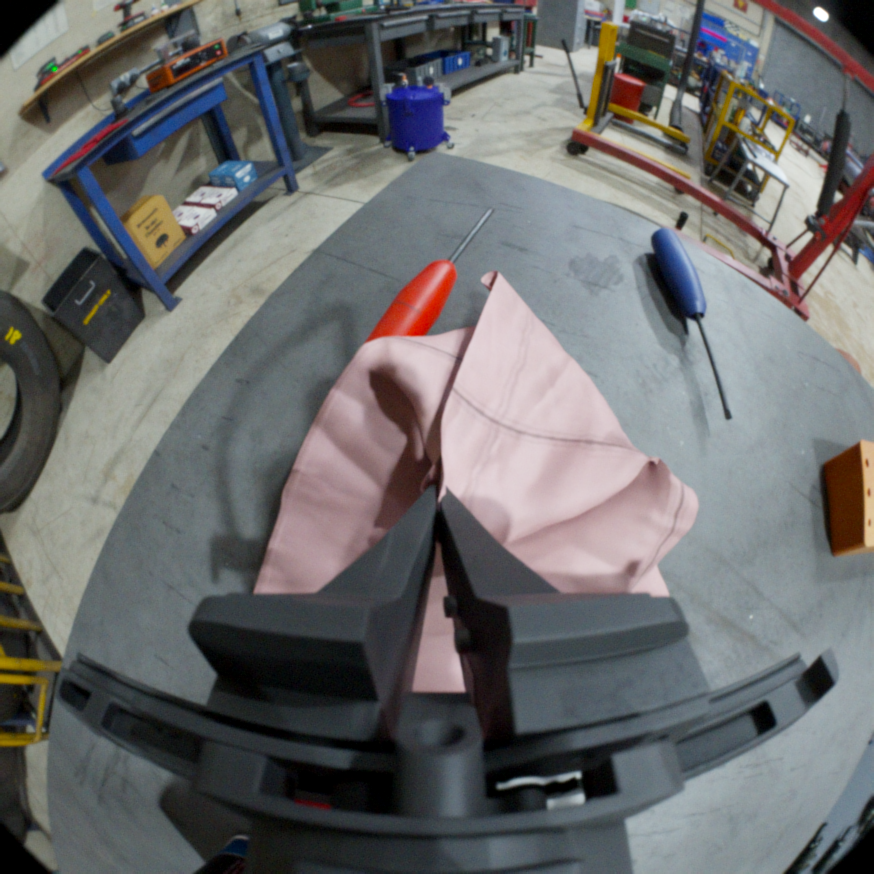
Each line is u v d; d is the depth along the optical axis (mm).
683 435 183
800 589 145
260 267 1484
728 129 1593
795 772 92
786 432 181
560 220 248
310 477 155
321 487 154
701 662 139
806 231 1104
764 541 158
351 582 74
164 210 1178
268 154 1866
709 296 222
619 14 3510
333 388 161
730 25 2319
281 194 1717
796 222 1782
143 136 792
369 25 1113
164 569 163
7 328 745
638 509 129
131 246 1059
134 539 169
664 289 222
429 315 191
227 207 1435
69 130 639
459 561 85
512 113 2086
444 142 1868
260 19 1006
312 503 153
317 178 1756
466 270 227
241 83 1308
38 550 1015
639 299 218
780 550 155
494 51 2305
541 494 133
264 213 1655
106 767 108
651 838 98
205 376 206
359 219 252
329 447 157
